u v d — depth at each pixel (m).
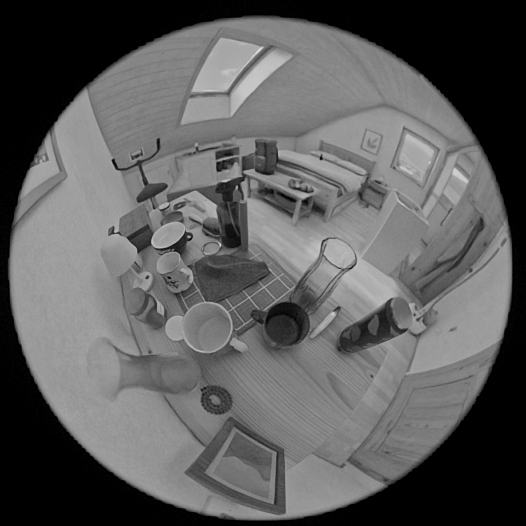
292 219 2.036
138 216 0.467
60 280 0.107
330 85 0.864
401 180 1.924
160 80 0.339
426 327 0.894
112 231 0.286
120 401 0.109
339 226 2.026
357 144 2.199
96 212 0.360
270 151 1.612
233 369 0.286
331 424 0.198
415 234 0.991
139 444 0.062
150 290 0.385
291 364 0.296
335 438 0.583
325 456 0.475
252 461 0.109
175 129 1.195
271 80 0.794
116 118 0.430
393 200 1.112
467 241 0.456
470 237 0.414
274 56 0.443
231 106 1.288
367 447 0.391
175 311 0.356
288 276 0.431
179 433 0.157
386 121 1.312
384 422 0.519
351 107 1.463
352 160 2.530
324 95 1.150
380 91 0.659
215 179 2.356
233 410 0.228
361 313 1.255
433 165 1.133
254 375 0.280
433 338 0.745
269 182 1.766
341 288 1.420
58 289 0.096
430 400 0.293
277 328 0.338
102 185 0.482
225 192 0.344
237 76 0.798
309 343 0.325
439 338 0.654
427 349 0.742
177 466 0.067
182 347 0.304
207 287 0.396
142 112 0.592
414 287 1.328
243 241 0.442
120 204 0.853
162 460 0.061
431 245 0.948
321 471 0.246
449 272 0.809
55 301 0.080
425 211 1.548
